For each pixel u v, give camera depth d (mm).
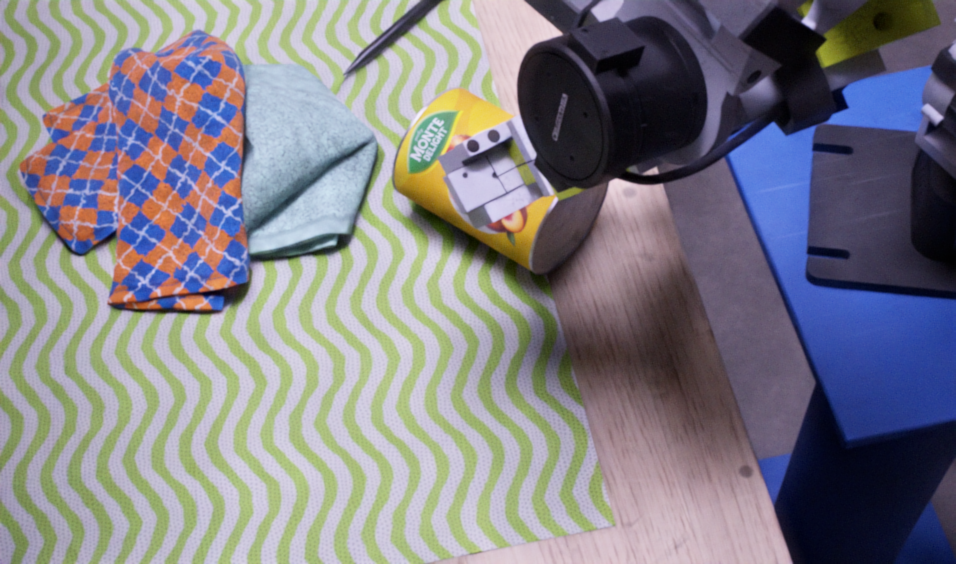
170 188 838
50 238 867
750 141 952
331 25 947
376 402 789
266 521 754
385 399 790
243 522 755
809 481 1214
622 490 751
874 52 568
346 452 773
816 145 938
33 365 817
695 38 533
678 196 1937
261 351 812
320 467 769
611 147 521
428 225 852
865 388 845
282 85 873
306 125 840
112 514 762
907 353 856
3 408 803
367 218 858
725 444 761
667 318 807
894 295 879
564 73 528
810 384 1766
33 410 801
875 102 963
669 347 796
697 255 1883
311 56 933
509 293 822
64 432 792
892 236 891
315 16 952
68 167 875
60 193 865
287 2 961
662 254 831
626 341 800
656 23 544
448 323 814
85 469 778
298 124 837
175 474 772
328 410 788
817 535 1273
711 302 1841
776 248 904
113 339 823
